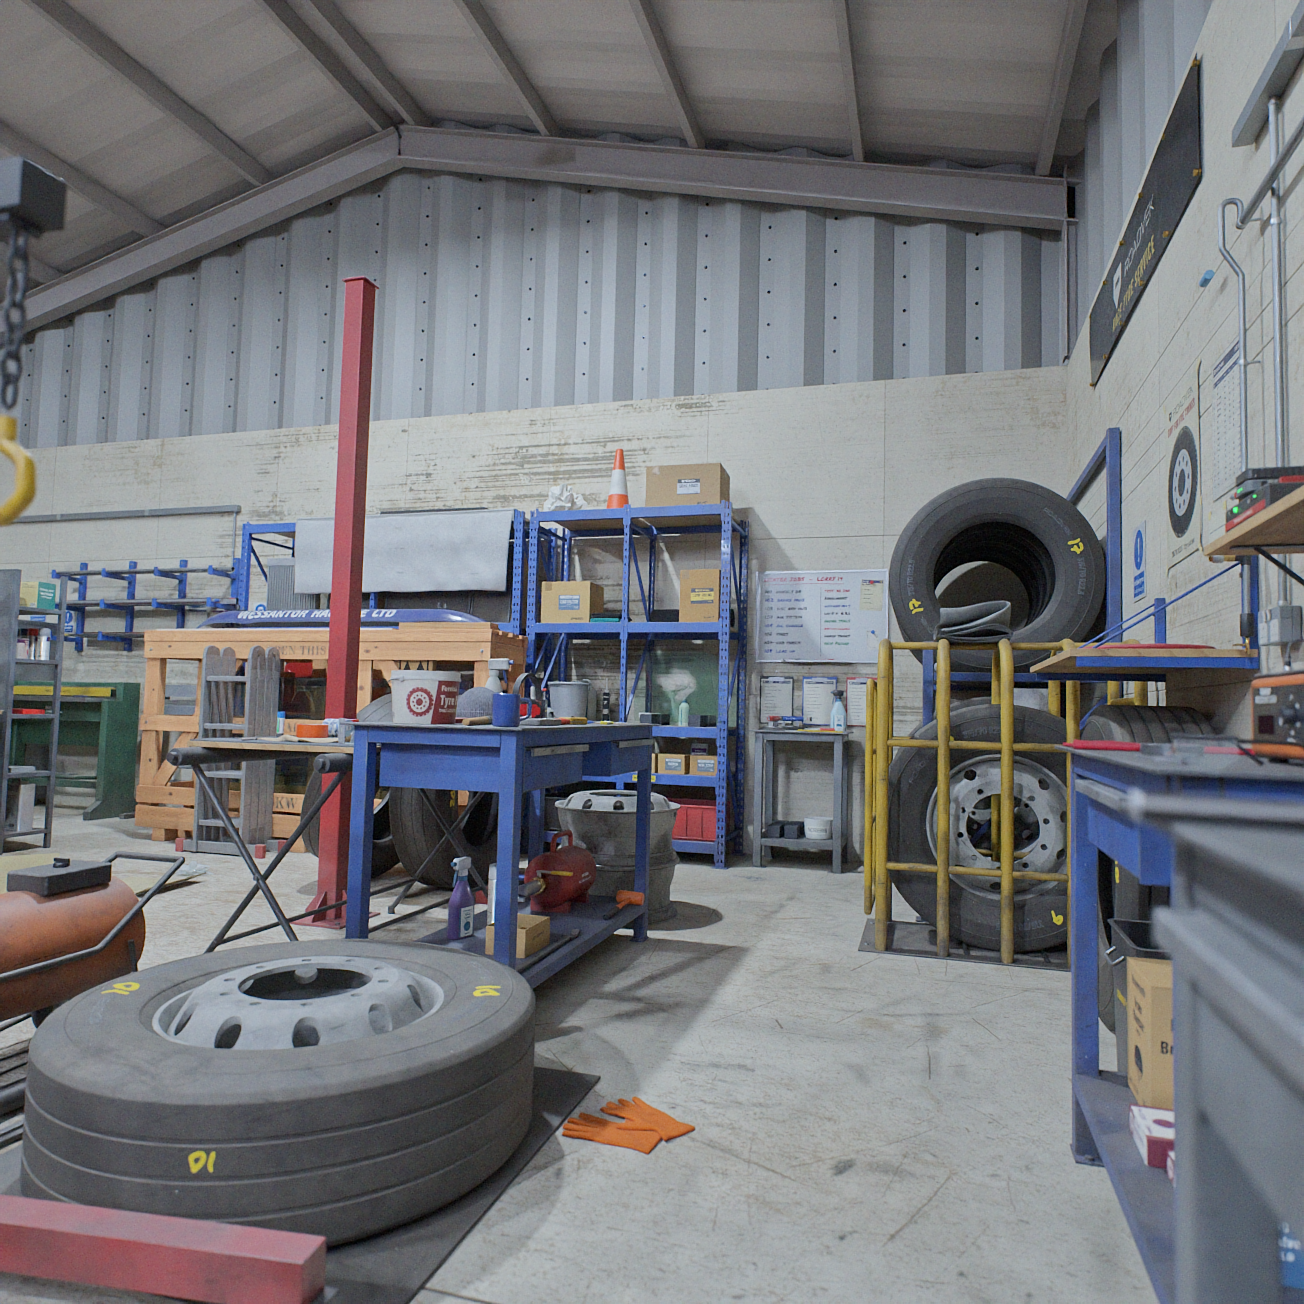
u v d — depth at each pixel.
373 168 7.210
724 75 5.839
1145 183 3.610
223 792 5.810
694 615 5.714
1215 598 2.750
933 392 5.968
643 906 3.734
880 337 6.162
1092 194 5.190
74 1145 1.533
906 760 3.810
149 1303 1.428
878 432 6.056
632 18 5.530
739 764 6.184
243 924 3.854
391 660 5.624
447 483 6.992
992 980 3.302
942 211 5.904
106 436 8.147
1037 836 4.311
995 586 5.779
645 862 3.767
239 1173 1.492
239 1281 1.257
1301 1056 0.356
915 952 3.637
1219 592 2.712
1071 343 5.641
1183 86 3.069
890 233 6.226
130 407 8.091
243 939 3.613
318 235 7.633
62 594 5.745
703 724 5.691
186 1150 1.487
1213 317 2.791
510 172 6.896
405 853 4.410
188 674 7.601
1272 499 1.704
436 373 7.132
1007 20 4.808
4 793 5.388
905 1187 1.836
